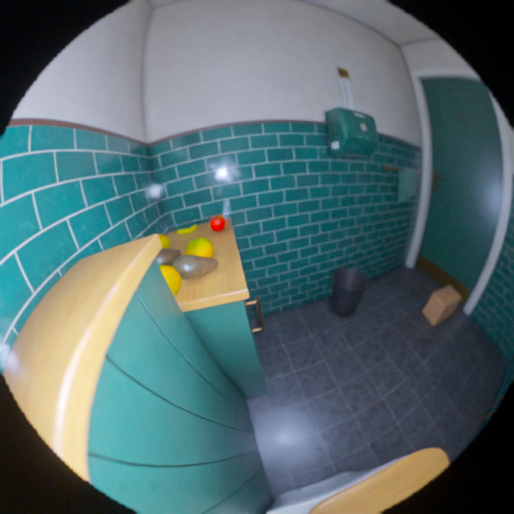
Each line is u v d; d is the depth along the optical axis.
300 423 0.554
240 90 0.568
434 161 0.819
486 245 0.467
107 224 0.326
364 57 0.458
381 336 0.885
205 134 0.643
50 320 0.071
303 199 0.899
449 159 0.649
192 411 0.191
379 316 1.031
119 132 0.351
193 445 0.132
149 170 0.616
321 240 1.050
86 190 0.239
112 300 0.109
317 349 0.937
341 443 0.398
